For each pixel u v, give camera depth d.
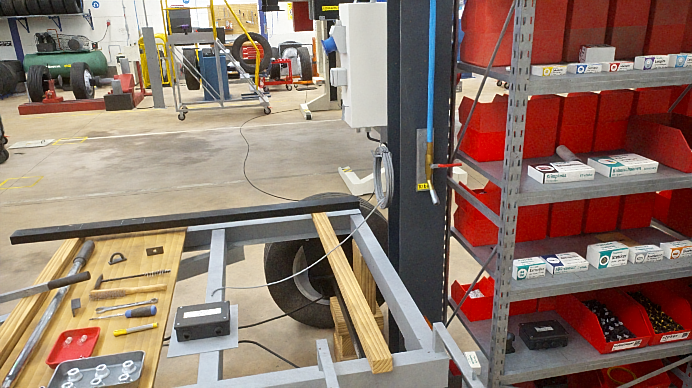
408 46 1.962
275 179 5.799
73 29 13.125
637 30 2.066
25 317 1.795
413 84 2.015
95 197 5.441
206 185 5.684
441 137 2.111
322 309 3.044
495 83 11.623
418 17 1.933
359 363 1.579
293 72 13.965
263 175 5.948
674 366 2.209
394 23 2.109
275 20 13.977
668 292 2.328
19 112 9.933
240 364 2.836
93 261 2.239
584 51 1.906
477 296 2.541
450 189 2.378
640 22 2.057
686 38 2.209
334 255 2.145
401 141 2.083
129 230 2.430
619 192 1.864
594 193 1.843
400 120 2.056
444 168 2.160
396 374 1.572
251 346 2.982
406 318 1.803
